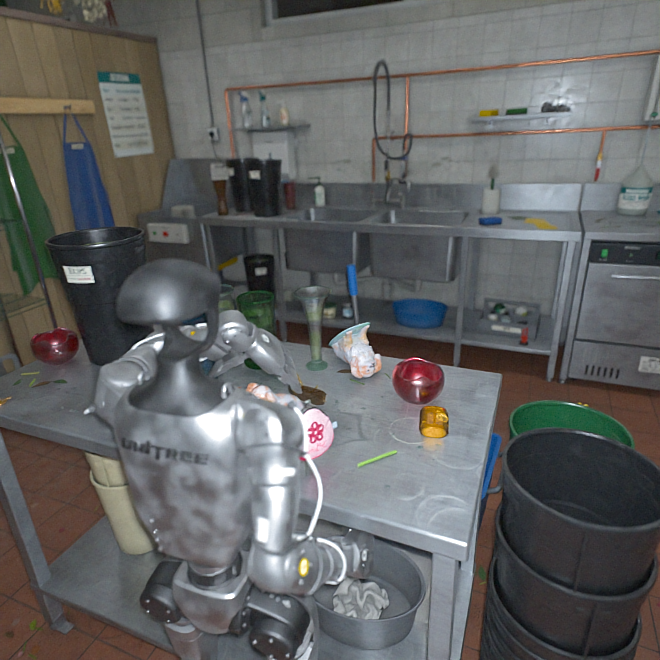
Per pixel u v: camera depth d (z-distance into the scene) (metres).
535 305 2.998
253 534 0.672
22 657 1.530
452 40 2.973
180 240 3.576
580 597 0.756
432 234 2.823
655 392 2.755
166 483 0.720
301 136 3.570
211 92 3.722
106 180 3.471
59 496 2.177
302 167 3.657
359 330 1.290
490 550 1.809
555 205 3.076
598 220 2.744
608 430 1.149
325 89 3.377
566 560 0.753
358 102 3.322
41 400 1.248
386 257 3.039
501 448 2.349
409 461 0.964
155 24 3.704
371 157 3.425
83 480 2.267
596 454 0.907
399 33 3.071
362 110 3.331
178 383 0.682
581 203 3.020
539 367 3.071
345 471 0.945
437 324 3.212
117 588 1.499
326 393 1.217
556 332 2.783
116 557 1.605
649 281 2.488
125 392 0.735
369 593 1.392
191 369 0.693
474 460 0.960
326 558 0.744
